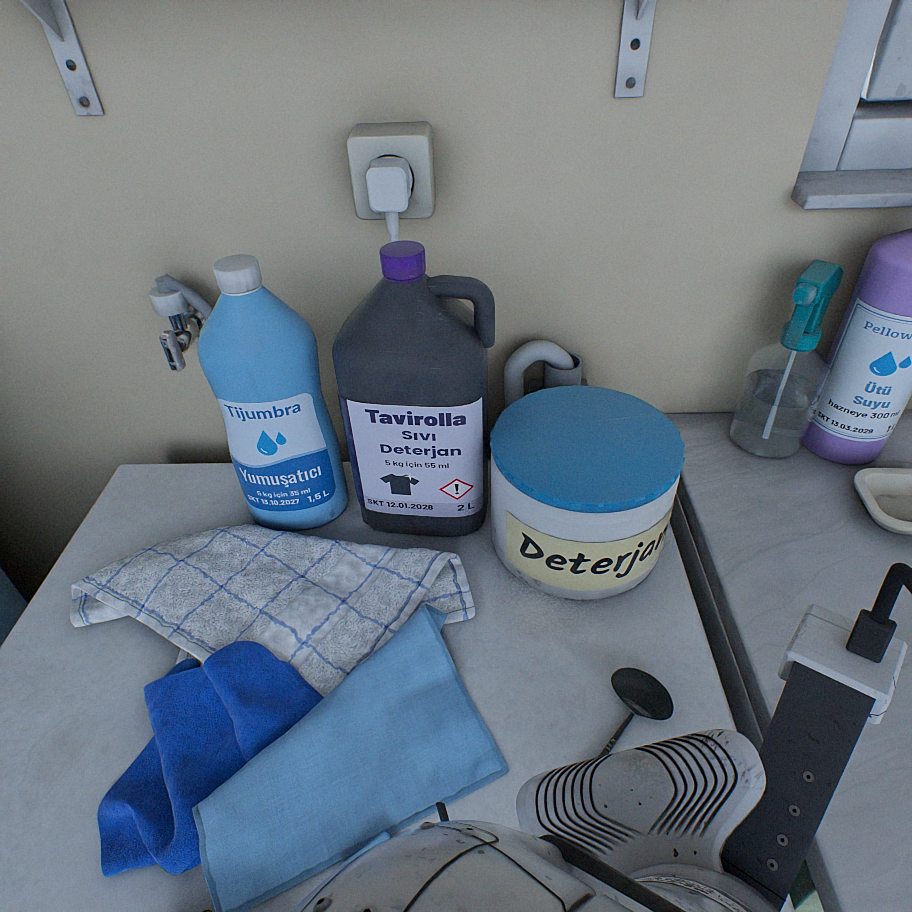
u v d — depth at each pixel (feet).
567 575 1.724
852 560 1.841
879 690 0.752
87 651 1.731
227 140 1.837
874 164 1.963
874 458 2.146
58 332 2.259
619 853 0.722
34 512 2.859
